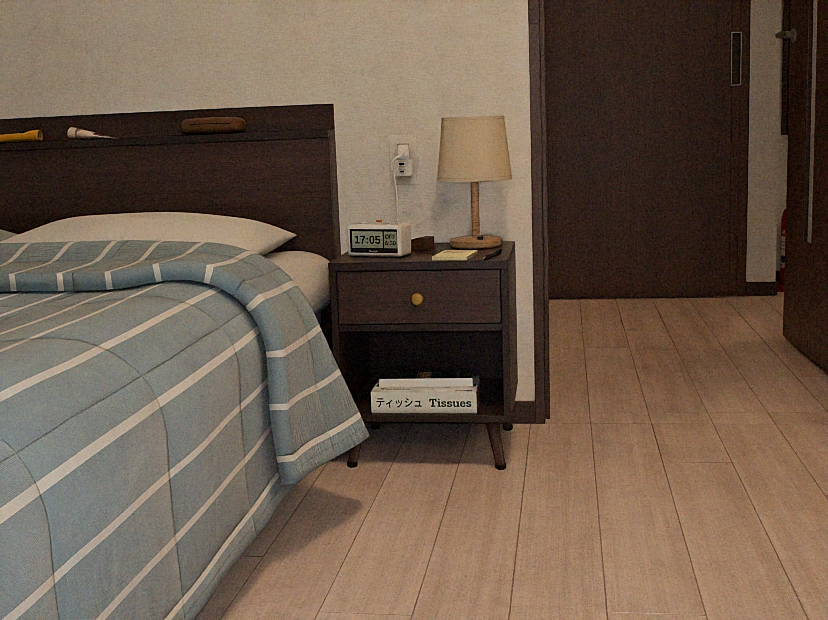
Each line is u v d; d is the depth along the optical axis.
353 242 2.171
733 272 4.049
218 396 1.439
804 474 2.048
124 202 2.436
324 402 1.780
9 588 0.890
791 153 3.132
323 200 2.363
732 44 3.901
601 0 3.930
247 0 2.389
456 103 2.362
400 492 2.040
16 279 1.697
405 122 2.388
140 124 2.459
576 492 2.003
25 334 1.293
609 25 3.943
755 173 4.011
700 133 3.968
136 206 2.434
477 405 2.164
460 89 2.355
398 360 2.462
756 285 4.083
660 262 4.084
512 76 2.332
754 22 3.906
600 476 2.087
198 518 1.356
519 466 2.168
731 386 2.739
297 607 1.561
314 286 2.185
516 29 2.311
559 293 4.169
